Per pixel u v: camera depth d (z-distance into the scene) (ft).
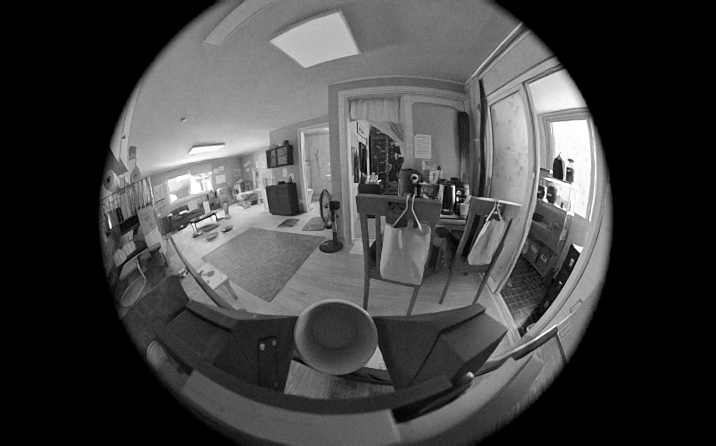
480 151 4.040
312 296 3.914
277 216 11.204
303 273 4.912
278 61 2.466
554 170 1.853
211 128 5.236
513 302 2.293
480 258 2.378
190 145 5.664
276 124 9.002
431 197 4.218
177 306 0.586
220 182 16.011
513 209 1.816
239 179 19.695
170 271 0.667
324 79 4.280
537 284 2.245
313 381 0.335
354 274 4.889
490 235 2.075
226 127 6.214
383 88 4.308
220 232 8.161
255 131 9.214
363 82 4.414
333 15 0.979
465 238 2.557
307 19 0.994
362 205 2.337
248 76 2.628
